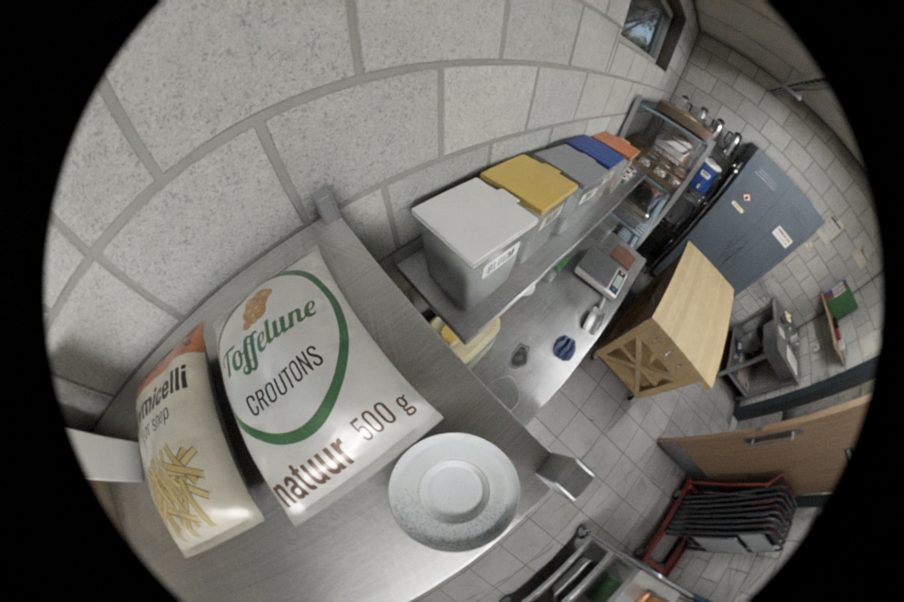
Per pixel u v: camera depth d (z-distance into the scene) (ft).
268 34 0.392
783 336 3.615
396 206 1.584
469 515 0.542
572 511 4.202
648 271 8.248
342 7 0.476
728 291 4.284
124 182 0.287
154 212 0.461
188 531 0.235
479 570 3.406
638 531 3.635
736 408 5.102
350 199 1.284
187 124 0.399
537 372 3.251
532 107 1.700
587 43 1.369
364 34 0.630
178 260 0.659
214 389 0.611
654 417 5.396
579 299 3.907
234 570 0.275
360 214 1.411
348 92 0.813
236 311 0.671
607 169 1.925
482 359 3.320
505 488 0.578
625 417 5.457
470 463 0.622
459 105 1.276
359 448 0.538
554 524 4.046
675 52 2.523
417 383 0.780
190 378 0.519
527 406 3.003
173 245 0.606
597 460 4.884
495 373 3.226
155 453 0.296
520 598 2.895
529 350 3.416
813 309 3.021
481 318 1.777
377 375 0.631
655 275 7.950
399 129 1.156
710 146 2.318
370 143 1.104
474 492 0.590
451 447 0.641
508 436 0.703
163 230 0.532
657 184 3.629
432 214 1.351
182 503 0.268
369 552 0.463
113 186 0.249
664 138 4.603
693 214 6.352
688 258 4.707
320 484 0.473
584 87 1.893
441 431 0.704
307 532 0.463
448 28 0.808
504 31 0.975
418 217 1.365
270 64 0.490
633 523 3.800
